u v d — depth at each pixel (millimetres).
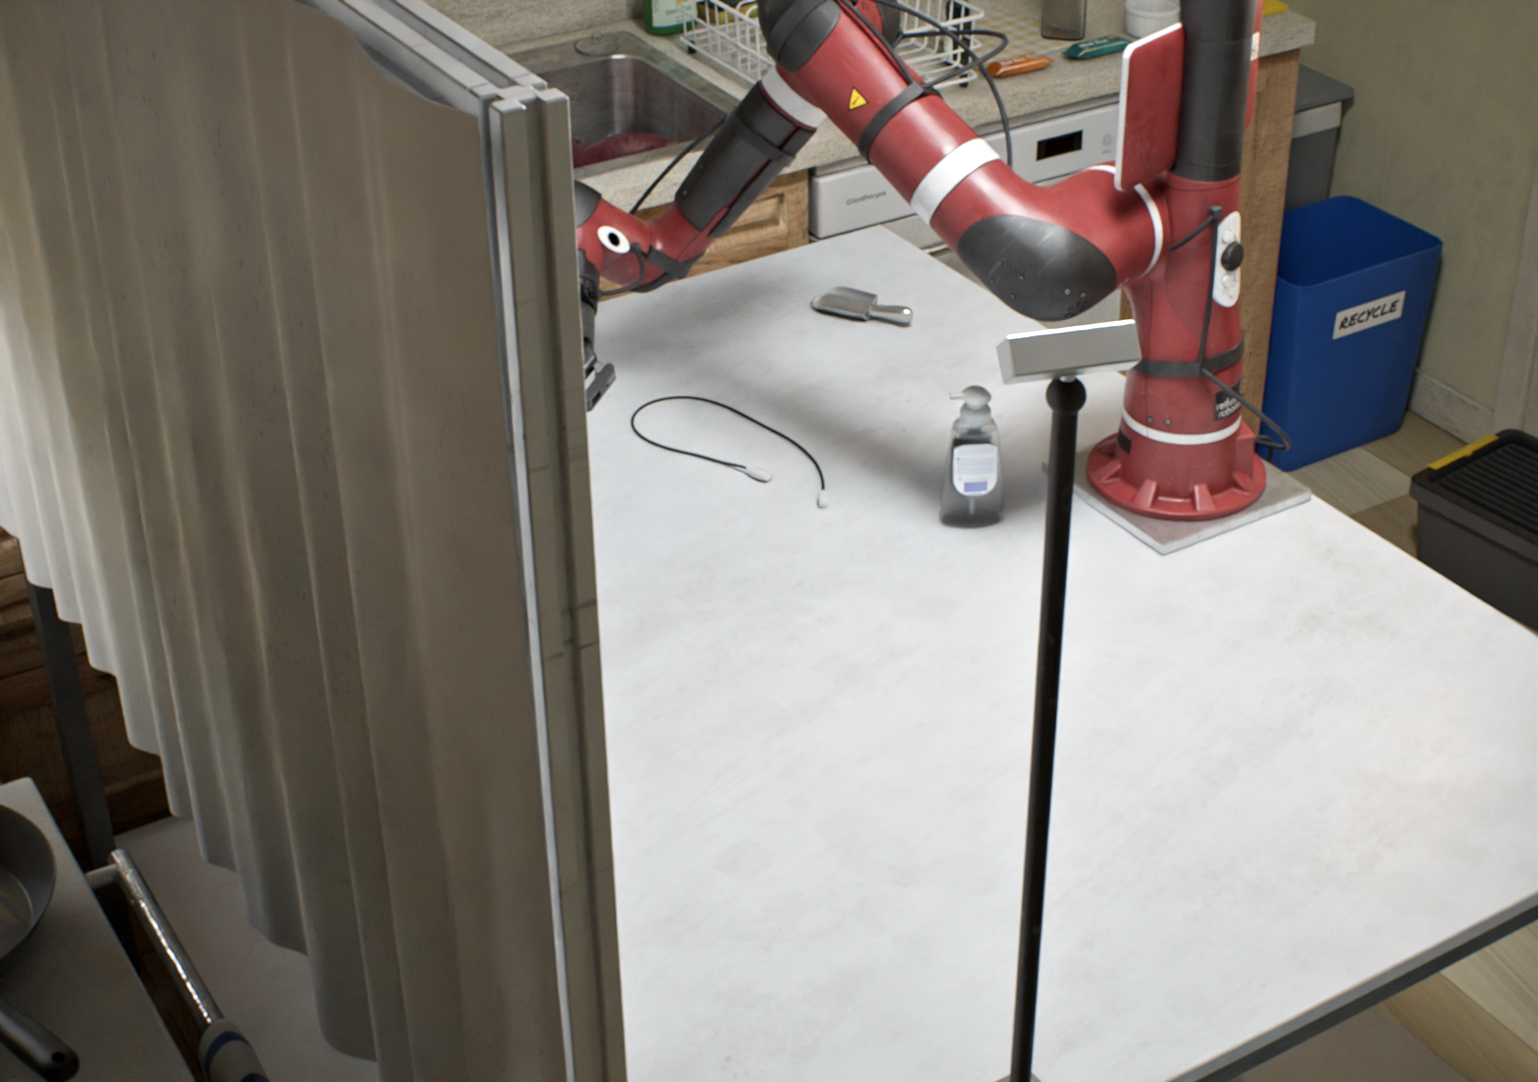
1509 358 4309
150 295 1802
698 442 2888
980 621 2552
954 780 2318
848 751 2360
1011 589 2604
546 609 1373
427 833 1651
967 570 2637
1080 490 2758
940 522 2724
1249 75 2500
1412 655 2485
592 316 2784
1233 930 2125
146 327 1891
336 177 1394
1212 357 2630
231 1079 1955
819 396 2983
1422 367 4542
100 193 1854
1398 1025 2838
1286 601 2575
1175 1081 1975
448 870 1557
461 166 1225
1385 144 4452
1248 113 2632
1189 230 2567
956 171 2513
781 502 2767
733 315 3177
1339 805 2274
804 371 3040
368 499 1519
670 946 2119
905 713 2413
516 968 1538
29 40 1959
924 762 2343
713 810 2284
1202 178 2533
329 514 1618
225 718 2008
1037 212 2497
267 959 2969
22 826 2031
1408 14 4298
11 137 2156
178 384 1823
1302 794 2290
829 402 2969
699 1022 2036
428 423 1348
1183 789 2300
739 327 3147
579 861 1494
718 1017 2041
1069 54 3707
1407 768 2321
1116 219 2531
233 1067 1960
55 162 2015
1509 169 4193
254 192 1557
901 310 3126
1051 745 1728
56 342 2138
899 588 2609
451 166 1230
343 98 1355
